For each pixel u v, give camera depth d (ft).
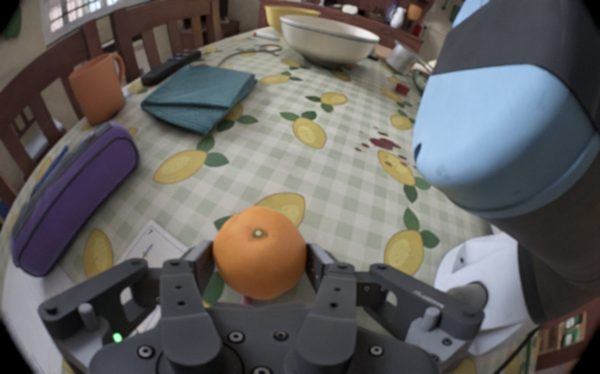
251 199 0.561
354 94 1.122
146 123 0.697
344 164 0.714
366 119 0.951
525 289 0.191
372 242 0.532
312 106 0.939
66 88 0.619
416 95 1.396
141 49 3.528
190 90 0.781
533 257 0.202
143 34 1.077
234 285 0.305
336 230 0.542
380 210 0.609
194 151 0.640
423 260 0.511
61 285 0.220
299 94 1.000
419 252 0.527
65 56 0.487
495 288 0.266
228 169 0.616
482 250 0.394
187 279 0.171
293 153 0.707
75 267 0.282
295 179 0.634
